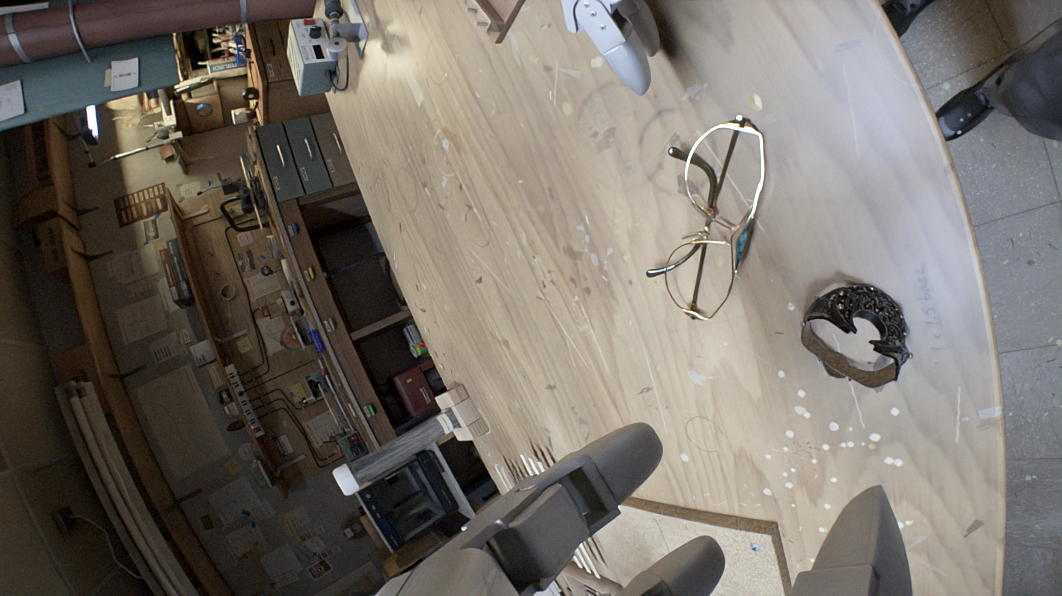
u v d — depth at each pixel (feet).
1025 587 1.696
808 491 0.830
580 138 1.022
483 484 8.016
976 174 1.625
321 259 7.429
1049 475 1.545
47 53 1.271
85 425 3.416
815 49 0.525
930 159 0.449
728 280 0.848
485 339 1.870
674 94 0.774
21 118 1.248
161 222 5.792
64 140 4.616
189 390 5.612
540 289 1.405
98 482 3.355
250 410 5.572
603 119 0.942
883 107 0.479
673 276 0.964
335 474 1.858
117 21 1.448
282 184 5.504
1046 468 1.560
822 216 0.636
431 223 1.867
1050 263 1.390
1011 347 1.685
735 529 0.998
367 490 5.660
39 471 2.994
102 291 4.963
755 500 0.976
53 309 4.369
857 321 0.640
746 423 0.931
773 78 0.606
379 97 1.839
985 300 0.436
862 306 0.569
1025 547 1.698
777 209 0.703
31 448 3.104
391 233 2.330
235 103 6.316
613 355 1.240
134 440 4.501
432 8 1.262
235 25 4.942
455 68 1.300
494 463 2.443
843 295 0.600
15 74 1.223
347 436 5.720
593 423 1.456
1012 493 1.772
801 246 0.689
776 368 0.819
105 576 3.406
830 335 0.694
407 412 6.585
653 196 0.923
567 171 1.104
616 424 1.352
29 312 3.969
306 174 5.753
